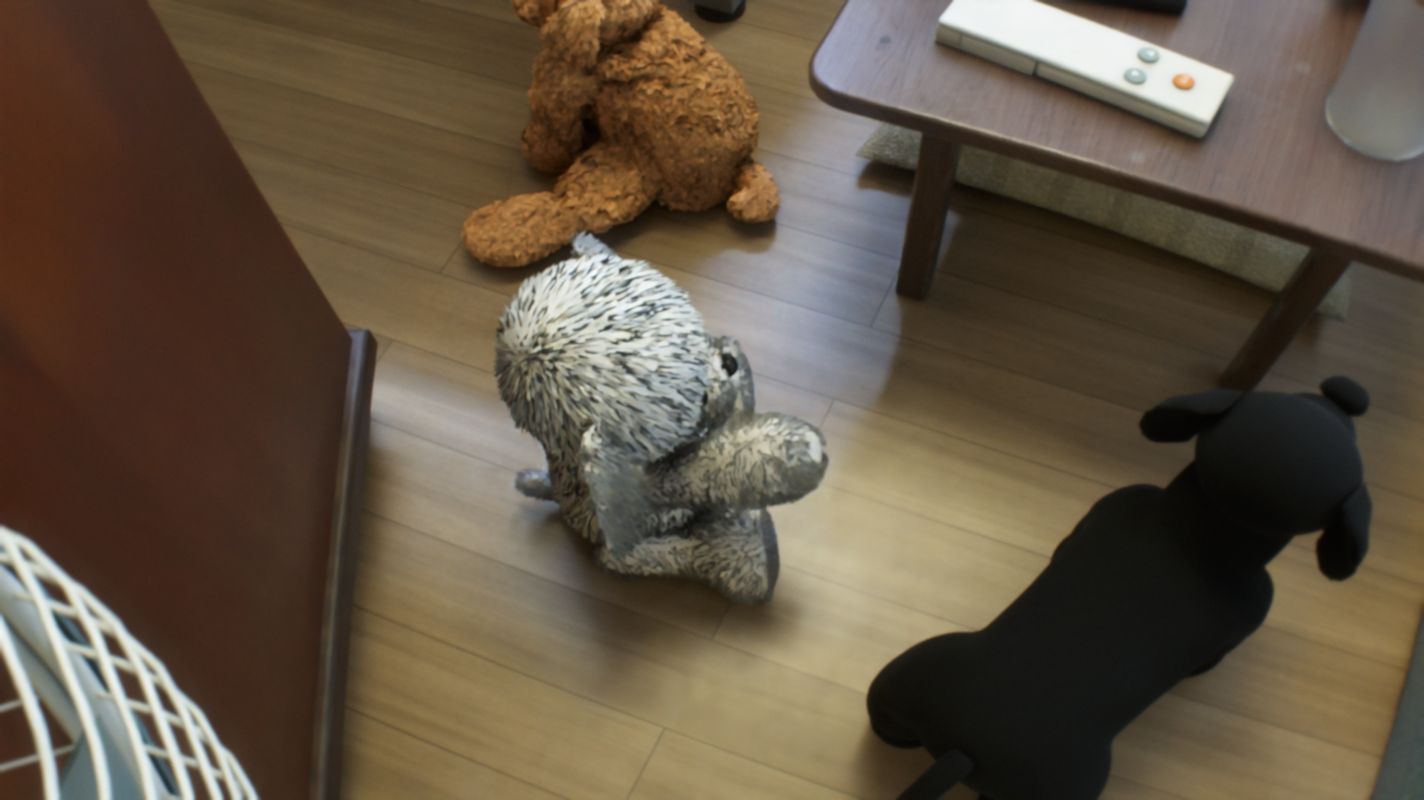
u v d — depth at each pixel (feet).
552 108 3.210
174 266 1.985
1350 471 2.020
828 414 3.184
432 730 2.817
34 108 1.549
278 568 2.373
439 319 3.383
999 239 3.429
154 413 1.886
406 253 3.499
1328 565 2.181
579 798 2.724
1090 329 3.272
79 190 1.672
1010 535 2.994
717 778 2.734
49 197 1.589
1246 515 2.096
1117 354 3.230
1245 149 2.346
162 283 1.937
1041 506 3.027
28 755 1.427
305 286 2.635
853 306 3.342
